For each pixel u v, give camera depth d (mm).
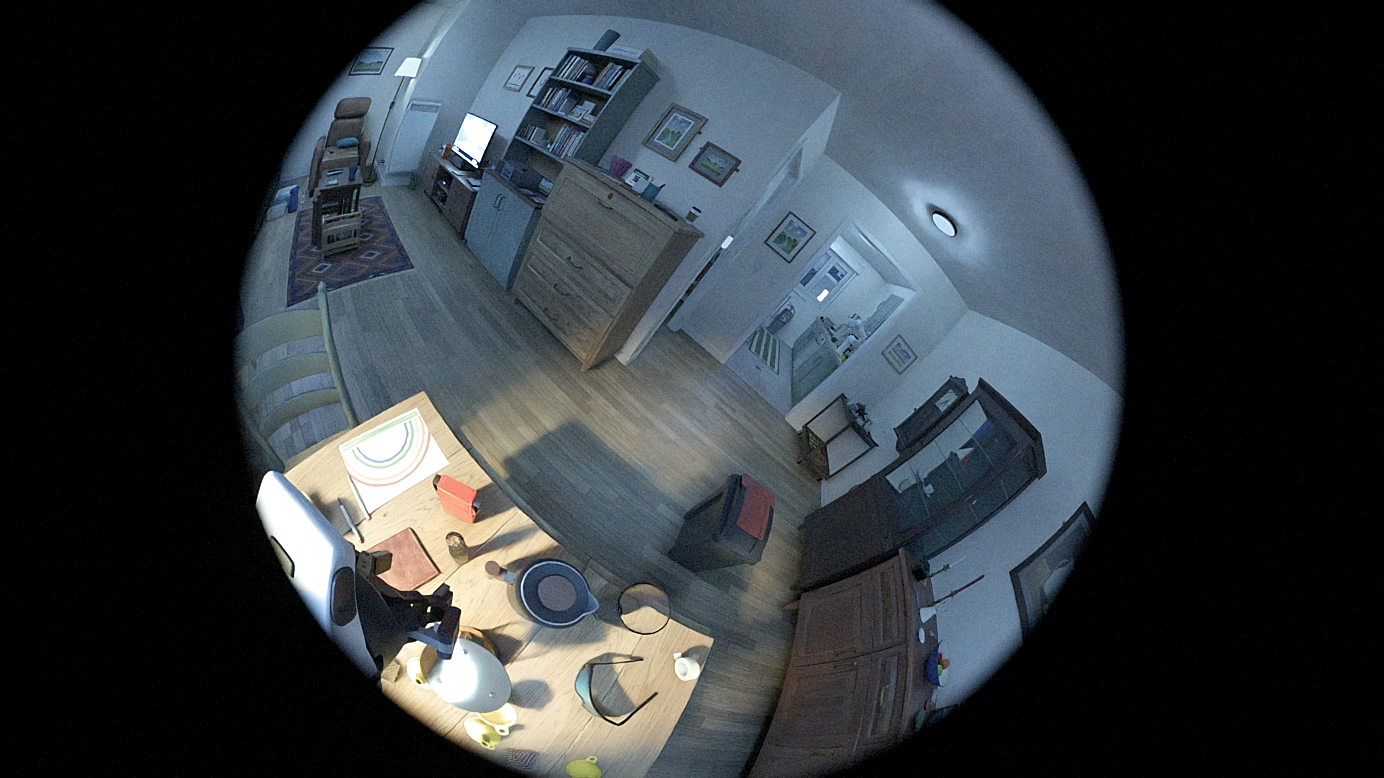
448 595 136
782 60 1026
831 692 485
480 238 1849
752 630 1091
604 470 1454
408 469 340
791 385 4241
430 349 1215
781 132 1269
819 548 1522
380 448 317
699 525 1278
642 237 1363
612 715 201
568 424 1527
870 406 2810
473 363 1370
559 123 1647
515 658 225
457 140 1790
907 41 298
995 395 964
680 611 1040
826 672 616
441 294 1495
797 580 1531
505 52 1437
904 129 895
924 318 2275
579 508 1207
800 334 5825
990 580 486
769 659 951
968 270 1509
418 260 1504
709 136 1420
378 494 265
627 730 179
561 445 1403
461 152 1822
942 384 1922
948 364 1974
